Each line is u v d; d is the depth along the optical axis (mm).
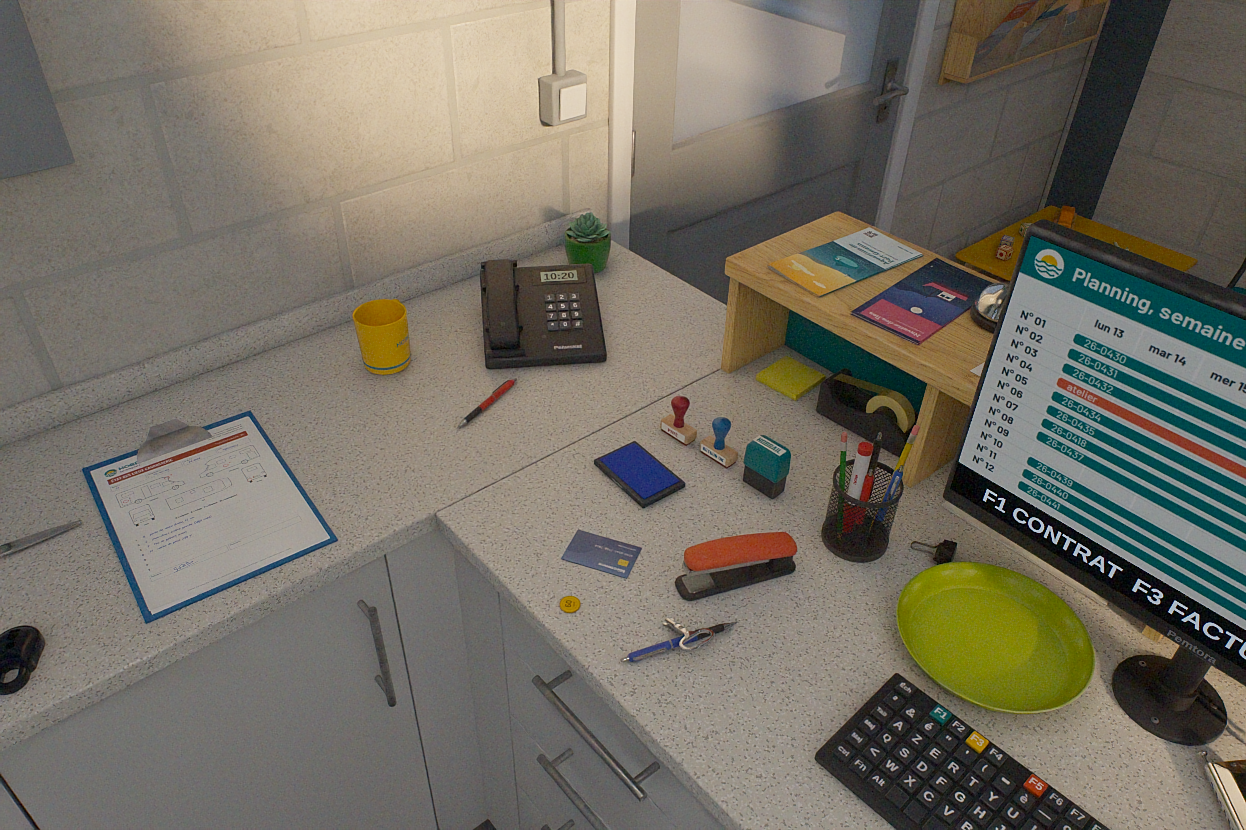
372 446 1286
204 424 1318
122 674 991
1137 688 981
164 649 1011
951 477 996
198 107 1241
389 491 1214
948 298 1232
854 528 1097
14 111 1029
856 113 2209
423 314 1562
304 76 1313
